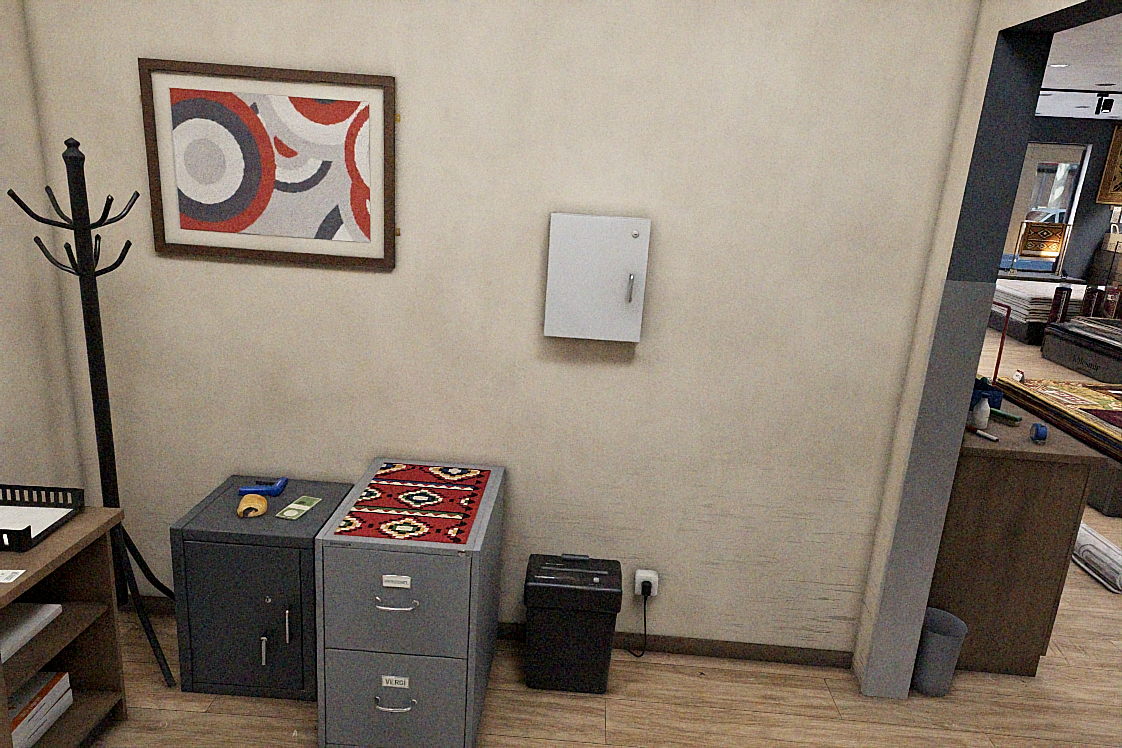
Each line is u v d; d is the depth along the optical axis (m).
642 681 2.722
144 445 2.762
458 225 2.503
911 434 2.487
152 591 2.923
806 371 2.583
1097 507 4.490
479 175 2.457
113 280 2.604
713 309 2.540
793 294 2.516
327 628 2.213
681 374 2.605
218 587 2.422
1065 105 10.950
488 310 2.574
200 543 2.382
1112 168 12.717
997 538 2.768
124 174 2.507
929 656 2.718
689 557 2.788
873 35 2.300
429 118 2.417
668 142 2.405
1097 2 1.786
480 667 2.376
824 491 2.696
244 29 2.372
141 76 2.400
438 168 2.457
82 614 2.220
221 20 2.368
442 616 2.186
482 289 2.556
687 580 2.814
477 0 2.320
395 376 2.652
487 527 2.277
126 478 2.801
